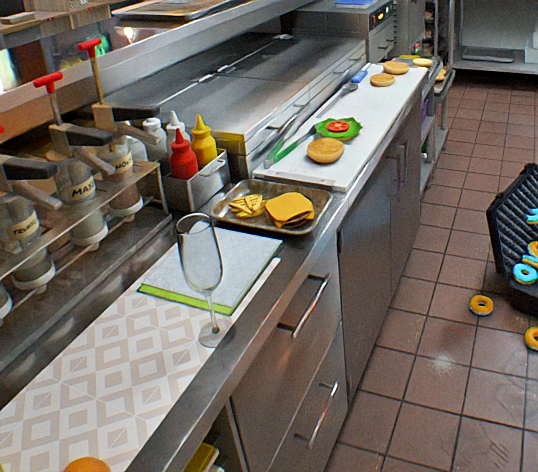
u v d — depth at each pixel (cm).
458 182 288.8
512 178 291.2
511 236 197.5
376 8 227.6
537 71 412.3
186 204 106.5
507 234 195.5
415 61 249.4
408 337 182.5
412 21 274.3
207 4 164.9
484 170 301.1
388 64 191.0
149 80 157.3
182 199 106.4
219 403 65.9
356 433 146.0
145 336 74.2
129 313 78.7
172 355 70.9
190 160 106.1
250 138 120.8
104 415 60.7
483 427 146.5
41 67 100.6
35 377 65.6
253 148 122.5
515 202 203.7
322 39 202.0
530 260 194.3
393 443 142.6
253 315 79.1
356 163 124.6
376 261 154.6
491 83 448.6
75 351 70.6
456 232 243.8
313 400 109.7
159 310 79.6
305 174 119.8
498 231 188.0
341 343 126.8
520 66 423.5
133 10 149.8
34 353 69.7
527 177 214.1
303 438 99.2
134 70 131.7
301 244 96.8
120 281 86.2
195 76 160.2
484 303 195.6
